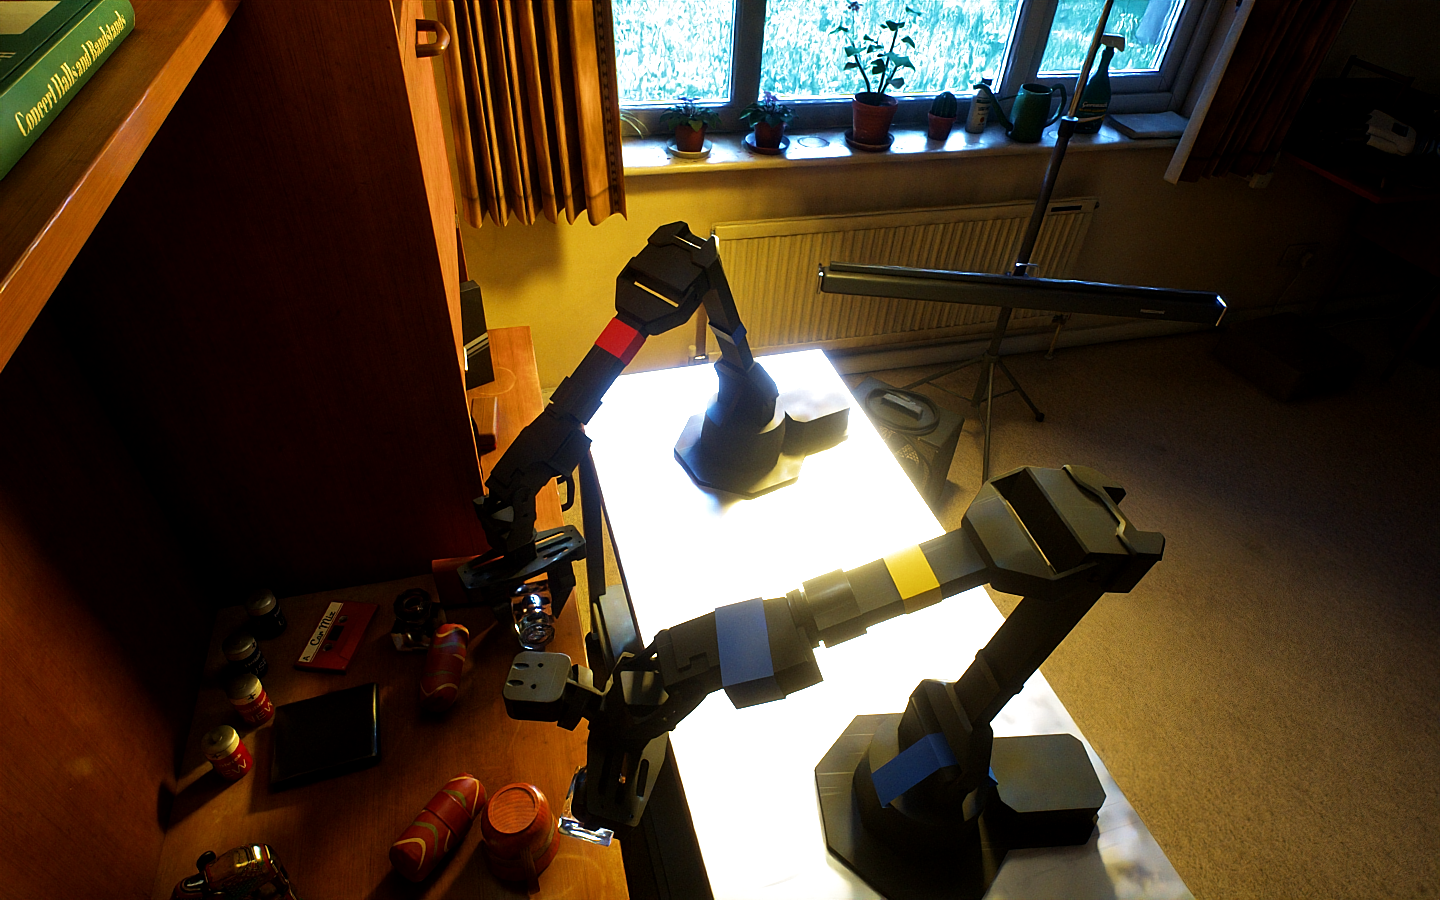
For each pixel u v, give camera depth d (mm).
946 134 2302
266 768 886
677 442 1285
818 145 2226
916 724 799
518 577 937
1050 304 2118
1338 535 2339
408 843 783
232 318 800
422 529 1046
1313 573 2219
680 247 941
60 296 743
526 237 2166
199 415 857
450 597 1045
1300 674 1963
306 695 955
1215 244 2893
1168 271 2916
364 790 874
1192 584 2162
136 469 873
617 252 2268
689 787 871
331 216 763
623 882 820
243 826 839
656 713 594
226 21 584
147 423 847
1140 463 2530
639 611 1043
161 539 909
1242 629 2057
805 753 909
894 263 2481
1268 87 2279
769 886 800
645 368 2554
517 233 2152
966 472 2448
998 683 707
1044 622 663
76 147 368
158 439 862
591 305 2354
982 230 2497
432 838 792
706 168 2090
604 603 1725
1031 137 2331
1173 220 2764
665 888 1317
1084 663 1949
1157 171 2608
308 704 927
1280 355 2827
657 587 1074
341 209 761
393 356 875
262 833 835
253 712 905
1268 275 3077
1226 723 1848
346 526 1009
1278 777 1755
